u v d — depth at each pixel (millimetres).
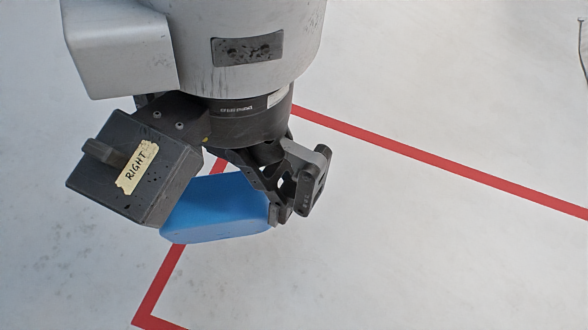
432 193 662
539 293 622
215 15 192
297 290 614
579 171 679
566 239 646
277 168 345
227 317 601
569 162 683
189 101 257
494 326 606
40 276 614
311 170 306
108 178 232
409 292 617
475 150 686
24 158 666
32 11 744
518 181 672
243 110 260
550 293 622
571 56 742
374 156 679
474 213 654
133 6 196
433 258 632
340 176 667
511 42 748
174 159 232
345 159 676
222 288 613
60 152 670
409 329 602
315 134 688
